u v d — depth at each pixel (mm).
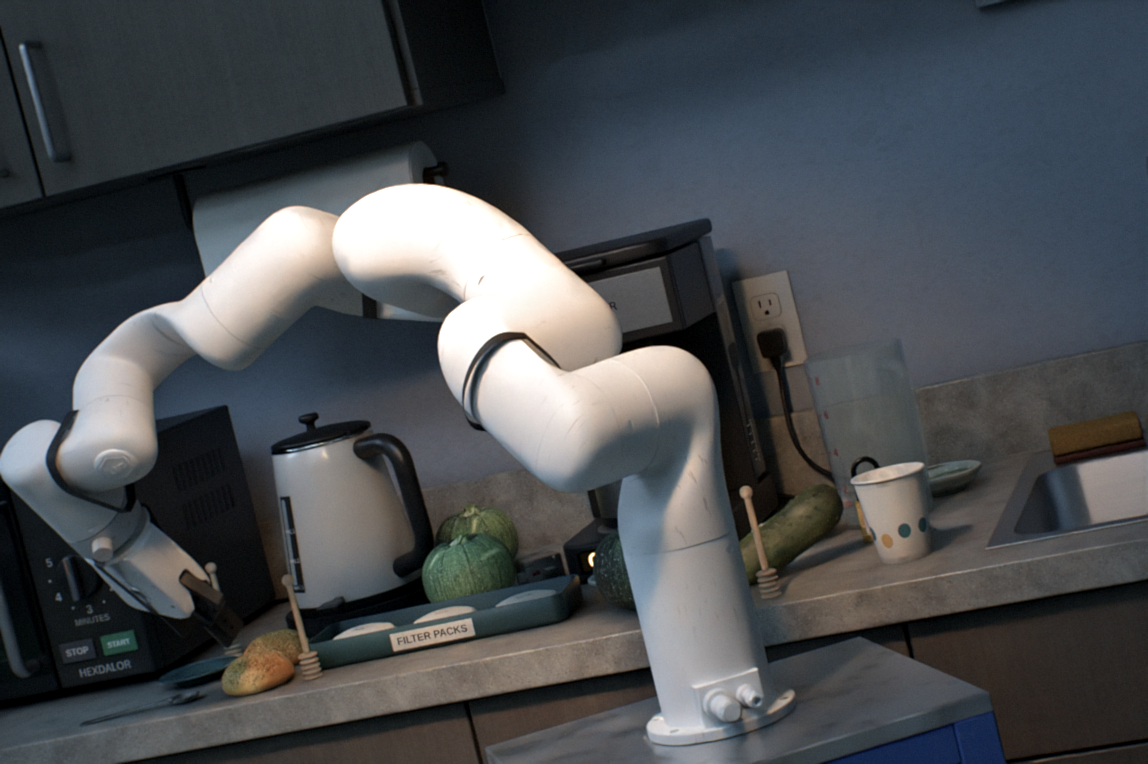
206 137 2692
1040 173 2795
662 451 1946
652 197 2918
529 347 1944
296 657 2600
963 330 2845
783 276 2886
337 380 3059
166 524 2793
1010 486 2630
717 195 2897
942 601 2265
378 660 2518
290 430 3086
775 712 1963
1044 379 2801
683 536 1948
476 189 2974
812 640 2321
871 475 2405
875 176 2845
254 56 2663
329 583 2737
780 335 2875
